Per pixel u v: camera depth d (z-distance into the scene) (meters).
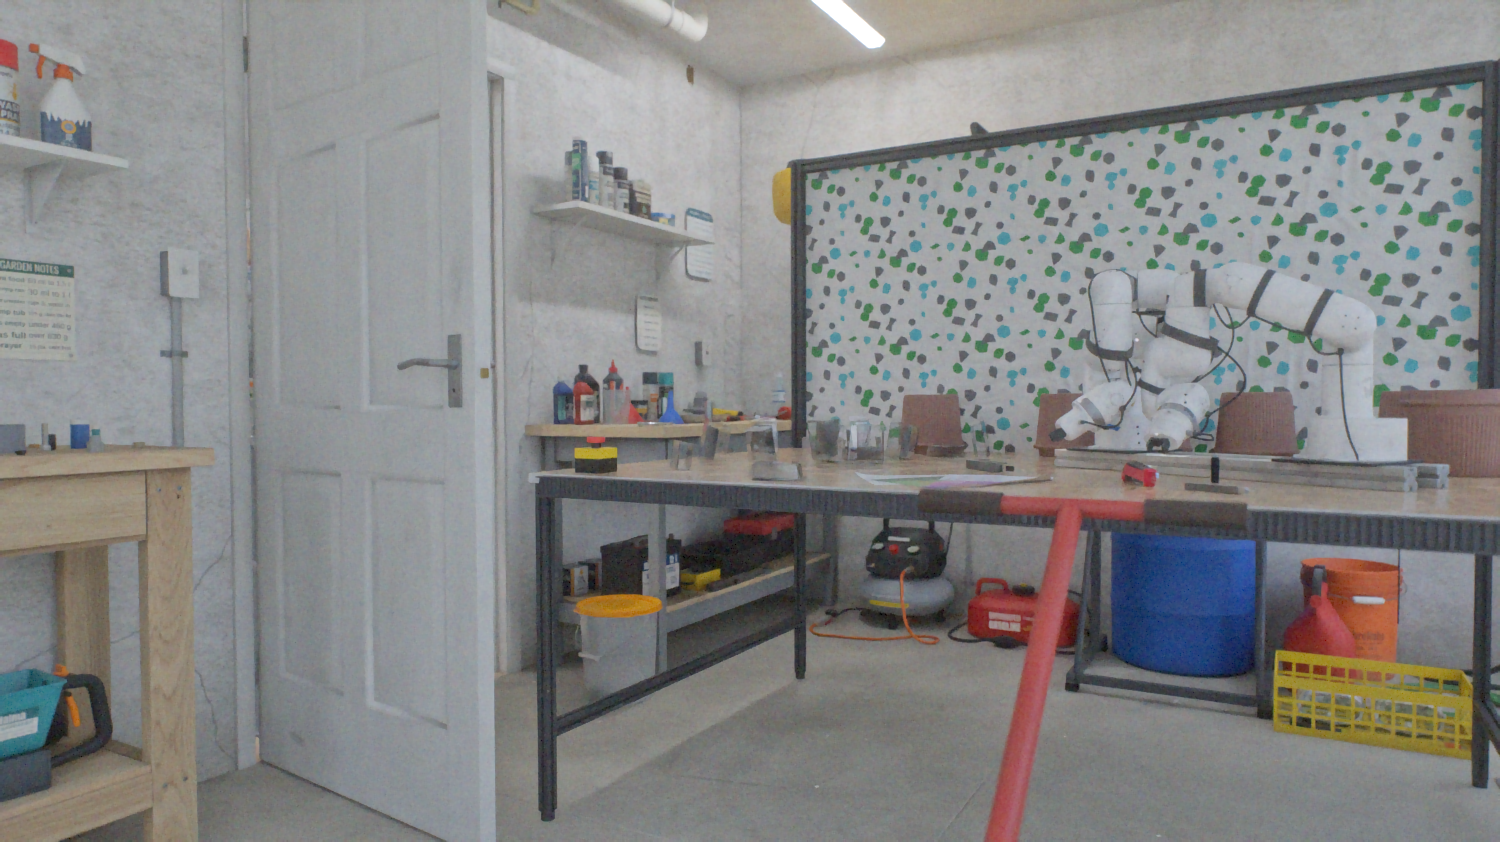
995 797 0.975
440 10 1.967
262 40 2.397
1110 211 2.721
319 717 2.313
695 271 4.283
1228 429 2.391
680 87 4.193
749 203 4.646
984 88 4.071
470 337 1.934
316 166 2.273
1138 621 3.317
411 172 2.046
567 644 3.568
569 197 3.372
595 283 3.692
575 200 3.327
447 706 2.009
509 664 3.293
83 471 1.721
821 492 1.724
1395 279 2.388
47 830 1.726
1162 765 2.446
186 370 2.324
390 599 2.130
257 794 2.287
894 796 2.261
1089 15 3.815
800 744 2.606
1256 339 2.545
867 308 3.101
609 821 2.133
